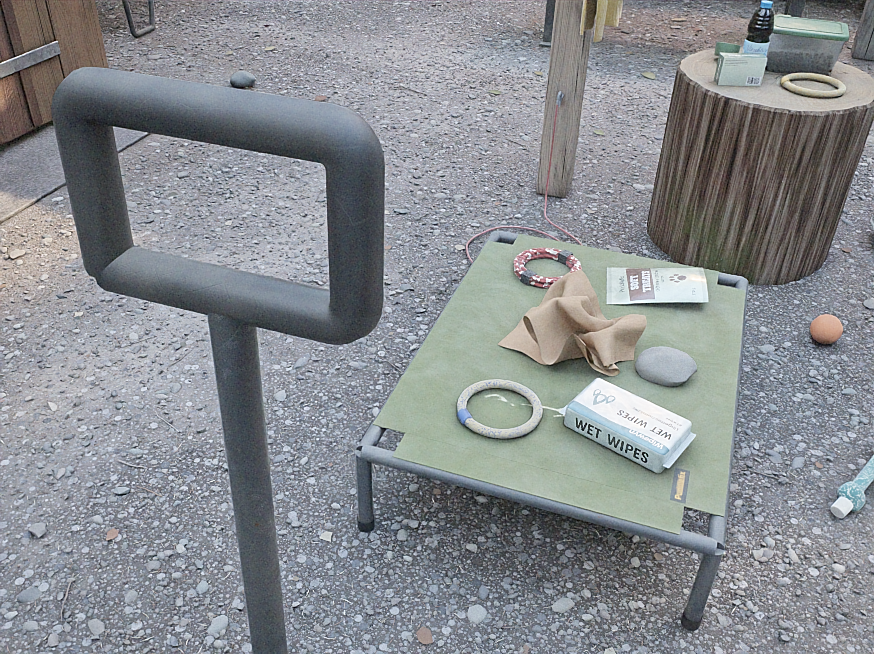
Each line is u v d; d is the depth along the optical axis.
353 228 0.330
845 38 1.890
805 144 1.823
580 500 1.197
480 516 1.417
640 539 1.383
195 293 0.376
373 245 0.337
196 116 0.327
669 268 1.679
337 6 4.034
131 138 2.648
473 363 1.453
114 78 0.339
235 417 0.412
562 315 1.459
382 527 1.387
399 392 1.384
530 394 1.362
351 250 0.335
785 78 1.900
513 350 1.487
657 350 1.425
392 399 1.369
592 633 1.236
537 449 1.281
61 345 1.779
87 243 0.383
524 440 1.297
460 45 3.581
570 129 2.274
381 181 0.326
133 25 3.499
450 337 1.515
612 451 1.281
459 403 1.340
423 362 1.452
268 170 2.510
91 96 0.340
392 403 1.361
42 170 2.442
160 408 1.621
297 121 0.316
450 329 1.535
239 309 0.372
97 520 1.384
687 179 2.012
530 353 1.468
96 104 0.341
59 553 1.331
